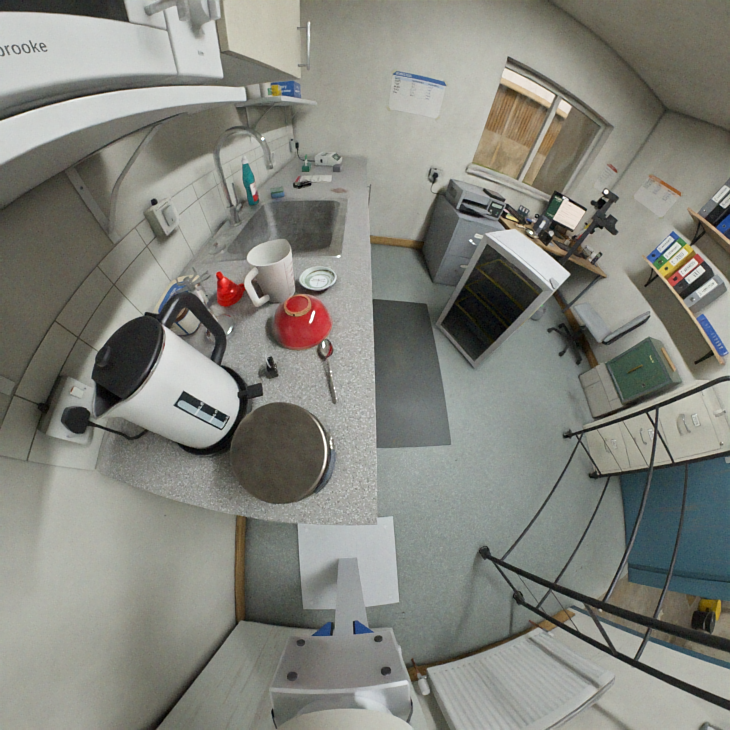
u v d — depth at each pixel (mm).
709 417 387
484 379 1499
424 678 449
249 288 385
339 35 526
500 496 1099
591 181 1129
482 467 1188
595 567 783
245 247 705
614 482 1119
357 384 408
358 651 71
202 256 565
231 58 148
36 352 139
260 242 822
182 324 381
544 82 608
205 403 247
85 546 163
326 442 259
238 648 403
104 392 155
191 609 373
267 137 819
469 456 1220
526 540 950
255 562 821
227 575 649
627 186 924
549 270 877
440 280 1925
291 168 1120
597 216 901
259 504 289
